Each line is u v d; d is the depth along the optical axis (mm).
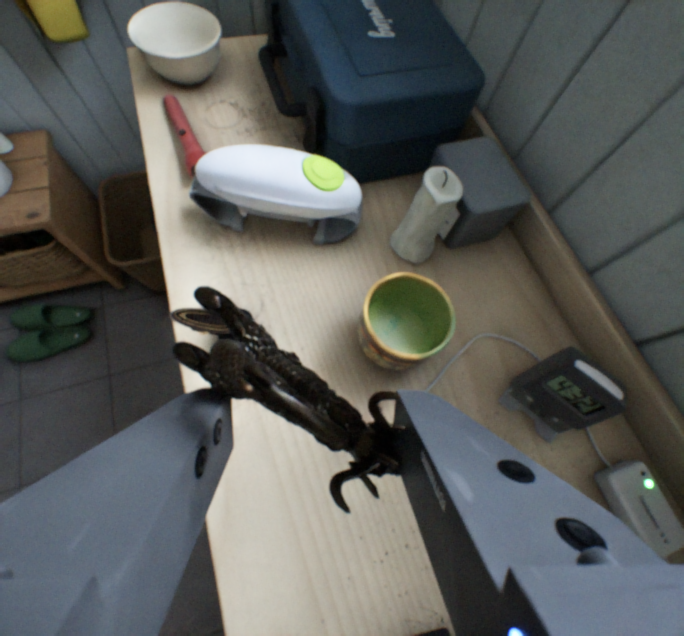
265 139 484
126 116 1073
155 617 63
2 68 872
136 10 852
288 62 486
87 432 1128
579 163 360
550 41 355
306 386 124
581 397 314
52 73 914
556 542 60
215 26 482
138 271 1159
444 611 293
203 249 407
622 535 63
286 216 379
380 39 388
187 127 448
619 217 336
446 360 381
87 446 1112
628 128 309
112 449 80
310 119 405
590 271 384
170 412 98
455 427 96
